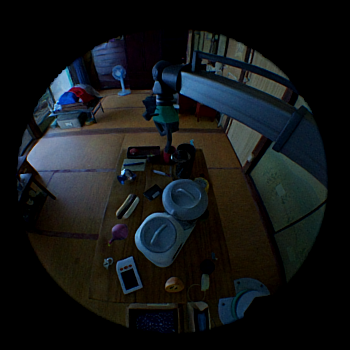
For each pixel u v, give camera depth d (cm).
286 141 20.7
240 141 189.3
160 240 38.2
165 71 34.2
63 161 186.1
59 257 110.6
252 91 23.4
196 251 58.6
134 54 288.1
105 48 274.6
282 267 107.9
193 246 59.8
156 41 267.1
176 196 46.8
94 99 241.5
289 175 111.8
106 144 209.9
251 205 150.9
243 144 181.8
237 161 193.9
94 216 138.1
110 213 68.2
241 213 144.8
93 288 47.7
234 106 25.8
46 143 213.1
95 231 128.6
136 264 54.7
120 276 49.4
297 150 20.0
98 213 140.4
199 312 75.2
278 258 115.5
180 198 46.4
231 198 156.1
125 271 50.6
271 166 135.2
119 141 214.8
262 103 21.4
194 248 59.3
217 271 53.6
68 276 101.6
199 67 30.0
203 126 247.8
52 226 128.2
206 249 59.1
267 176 141.9
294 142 19.8
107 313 87.4
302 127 17.6
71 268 106.3
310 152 18.3
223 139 225.1
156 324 74.1
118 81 349.8
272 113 21.0
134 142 214.0
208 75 28.4
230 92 24.8
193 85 30.4
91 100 231.6
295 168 104.9
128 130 234.0
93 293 46.5
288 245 105.3
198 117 249.3
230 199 155.3
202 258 56.8
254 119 24.0
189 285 50.4
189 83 31.0
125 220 66.3
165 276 52.3
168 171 86.5
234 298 92.6
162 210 70.1
